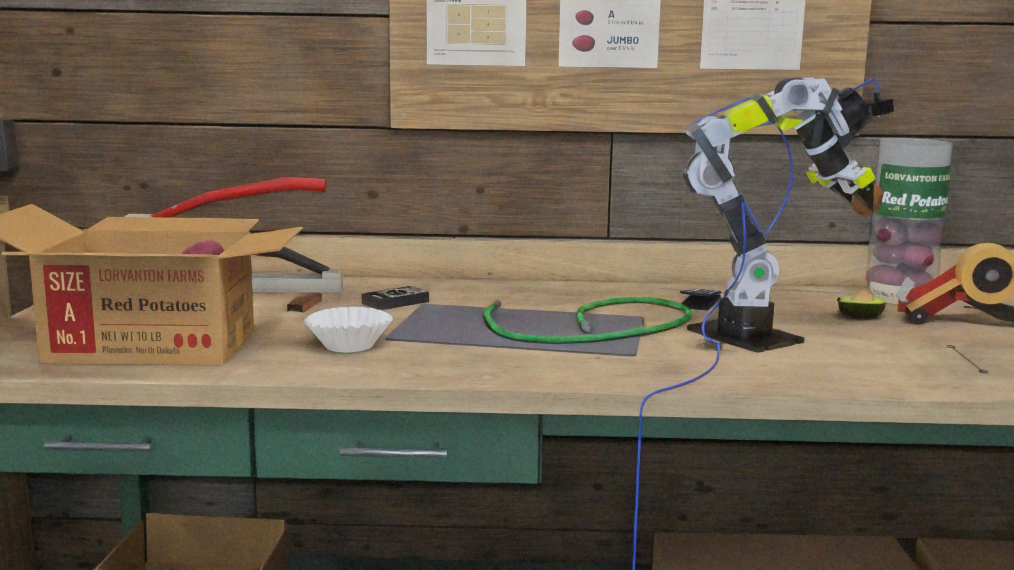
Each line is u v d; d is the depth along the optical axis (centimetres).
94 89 228.0
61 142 230.8
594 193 230.7
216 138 229.8
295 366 167.4
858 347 183.3
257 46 225.0
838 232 231.4
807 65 221.5
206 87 227.3
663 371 167.7
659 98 223.8
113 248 184.4
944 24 225.6
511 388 158.1
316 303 207.9
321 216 233.3
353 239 231.9
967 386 162.7
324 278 217.9
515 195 231.2
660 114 224.5
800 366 171.6
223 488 249.4
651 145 227.9
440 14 220.6
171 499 250.4
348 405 158.2
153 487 249.8
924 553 207.1
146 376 161.3
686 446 244.1
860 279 231.4
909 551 248.9
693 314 204.6
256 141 229.7
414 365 168.9
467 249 231.8
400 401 157.9
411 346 179.6
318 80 226.4
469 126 226.1
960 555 204.0
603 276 232.6
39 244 168.1
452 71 223.4
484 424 162.7
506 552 251.6
